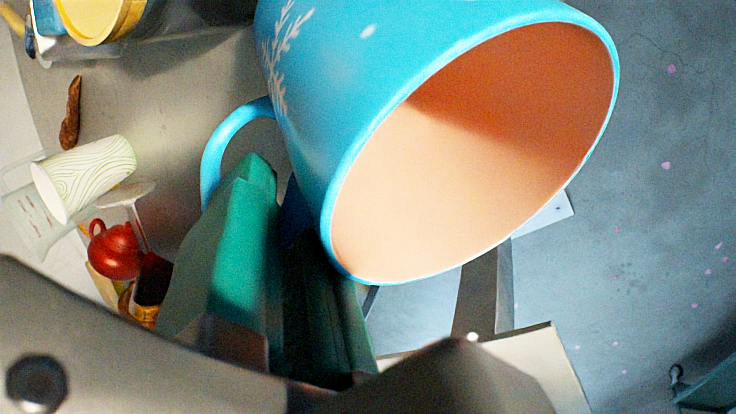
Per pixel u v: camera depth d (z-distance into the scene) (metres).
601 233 1.038
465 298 0.645
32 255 0.480
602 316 1.215
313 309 0.070
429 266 0.114
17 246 0.442
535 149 0.111
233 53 0.211
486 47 0.118
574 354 1.390
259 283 0.056
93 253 0.353
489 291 0.613
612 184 0.937
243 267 0.055
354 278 0.088
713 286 0.920
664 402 1.339
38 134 0.431
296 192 0.097
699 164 0.764
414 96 0.166
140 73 0.254
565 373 0.333
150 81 0.254
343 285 0.083
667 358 1.183
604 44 0.053
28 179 0.445
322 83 0.060
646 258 1.005
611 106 0.074
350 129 0.051
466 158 0.137
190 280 0.056
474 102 0.136
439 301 1.512
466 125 0.140
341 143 0.052
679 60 0.656
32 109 0.397
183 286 0.057
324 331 0.065
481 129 0.133
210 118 0.251
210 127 0.256
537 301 1.305
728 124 0.660
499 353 0.352
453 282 1.418
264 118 0.232
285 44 0.081
